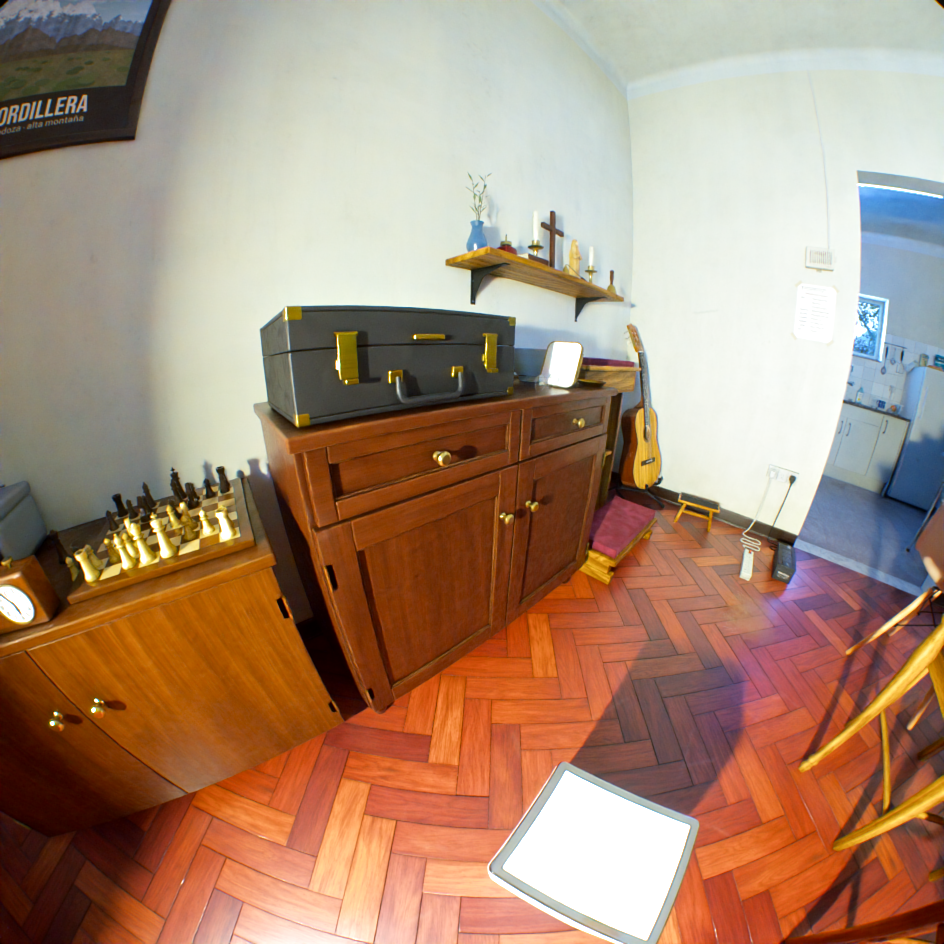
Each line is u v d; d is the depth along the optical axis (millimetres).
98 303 369
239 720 450
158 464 560
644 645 943
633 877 196
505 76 723
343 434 427
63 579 288
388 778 572
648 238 1558
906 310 1504
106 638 272
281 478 589
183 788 367
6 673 145
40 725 172
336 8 321
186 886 212
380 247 758
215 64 270
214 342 577
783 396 1282
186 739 373
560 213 1157
